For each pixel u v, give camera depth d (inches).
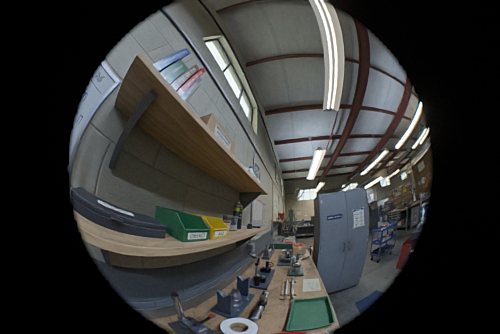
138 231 5.09
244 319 6.68
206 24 16.84
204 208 23.04
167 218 10.12
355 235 38.25
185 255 14.88
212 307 10.05
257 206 59.71
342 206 49.35
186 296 9.64
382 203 152.10
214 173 24.56
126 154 8.58
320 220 51.70
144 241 4.73
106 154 5.39
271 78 80.29
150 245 4.68
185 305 7.10
